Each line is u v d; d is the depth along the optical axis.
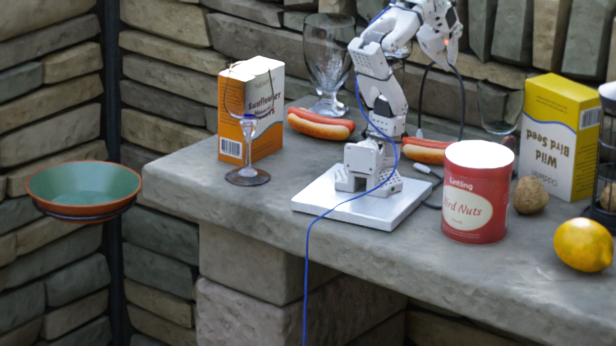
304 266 2.687
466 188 2.393
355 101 2.993
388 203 2.506
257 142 2.689
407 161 2.719
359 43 2.481
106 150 3.429
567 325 2.236
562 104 2.543
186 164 2.681
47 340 3.450
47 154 3.288
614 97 2.403
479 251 2.404
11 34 3.124
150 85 3.321
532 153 2.621
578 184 2.574
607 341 2.202
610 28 2.653
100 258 3.492
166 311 3.478
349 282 2.808
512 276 2.330
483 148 2.446
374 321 2.910
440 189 2.614
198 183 2.613
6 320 3.310
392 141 2.551
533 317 2.269
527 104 2.607
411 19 2.508
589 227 2.320
